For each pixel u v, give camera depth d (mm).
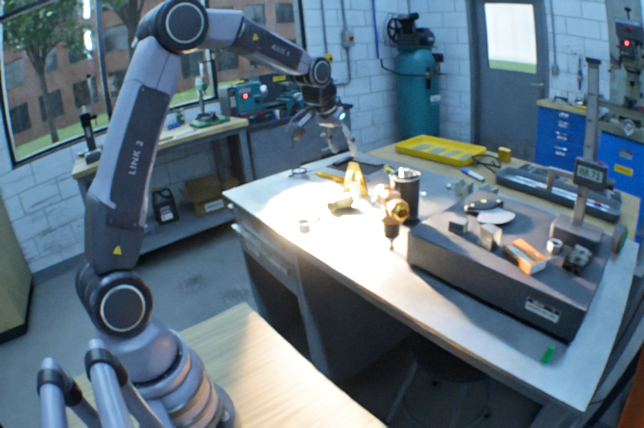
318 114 674
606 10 1956
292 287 1042
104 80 2254
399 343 1599
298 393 622
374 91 3959
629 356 1097
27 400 1112
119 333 364
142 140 368
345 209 1017
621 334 705
